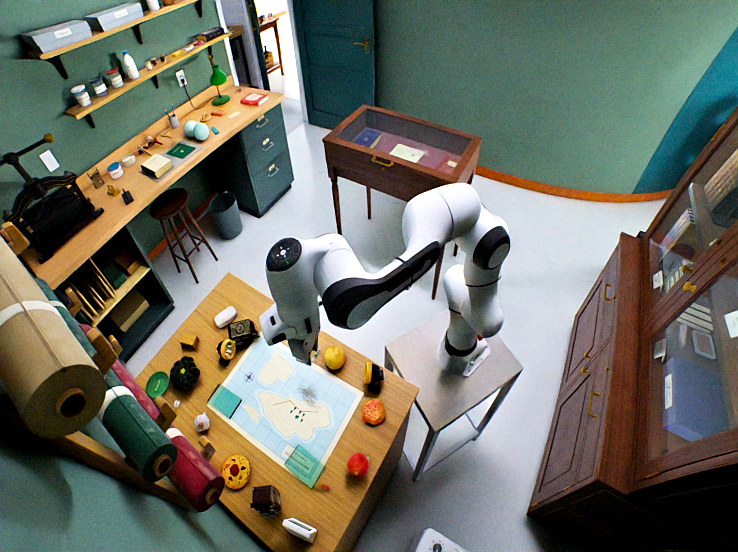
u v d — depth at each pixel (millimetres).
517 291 2522
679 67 2185
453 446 1772
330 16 3138
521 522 1609
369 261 2788
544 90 2572
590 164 2859
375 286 598
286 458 1094
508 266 2673
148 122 2448
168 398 1234
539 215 3018
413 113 3473
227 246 3000
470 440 1803
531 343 2252
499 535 1585
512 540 1563
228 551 628
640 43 2117
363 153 2015
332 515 982
